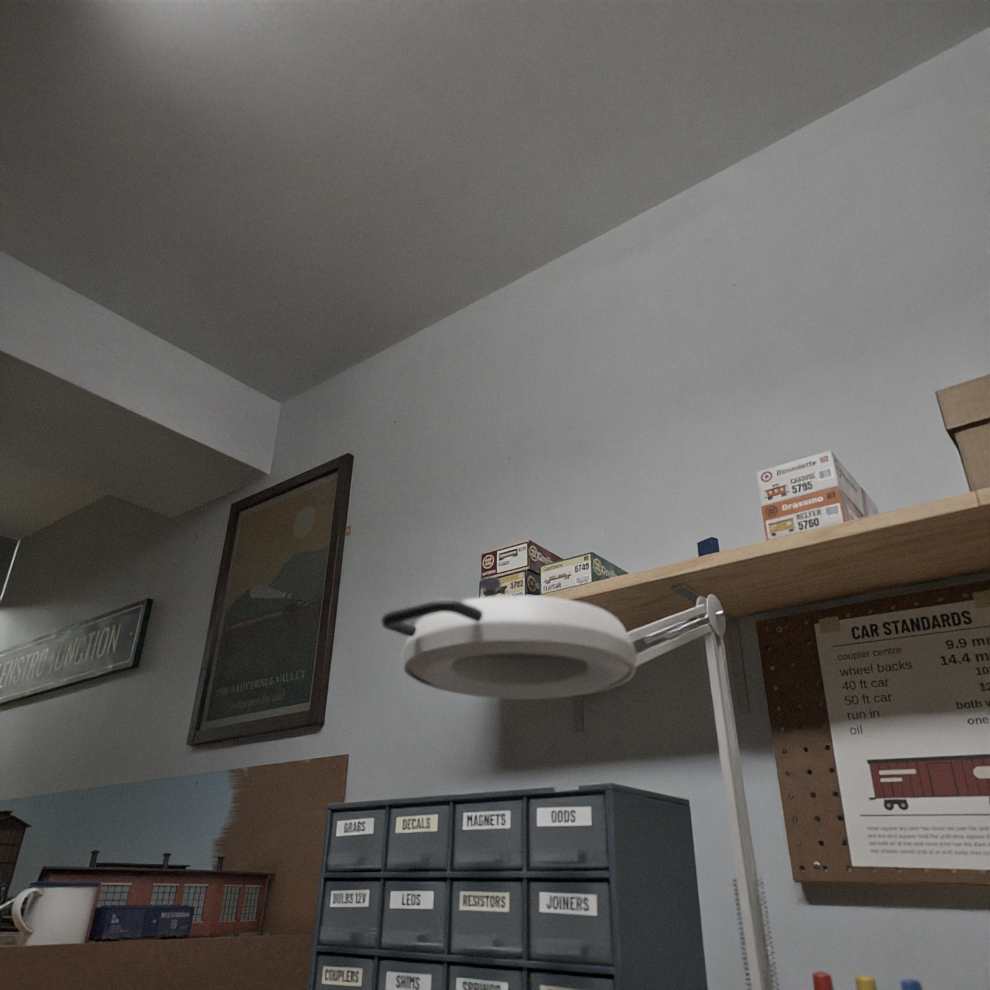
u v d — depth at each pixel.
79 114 1.364
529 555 1.139
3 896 2.088
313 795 1.500
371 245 1.620
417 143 1.400
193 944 1.148
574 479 1.393
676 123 1.356
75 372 1.709
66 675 2.316
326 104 1.335
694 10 1.186
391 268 1.679
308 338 1.896
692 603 1.057
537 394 1.532
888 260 1.167
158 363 1.878
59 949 1.016
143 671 2.088
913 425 1.055
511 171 1.450
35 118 1.373
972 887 0.842
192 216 1.561
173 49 1.255
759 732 1.034
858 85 1.291
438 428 1.686
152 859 1.743
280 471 2.027
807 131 1.351
